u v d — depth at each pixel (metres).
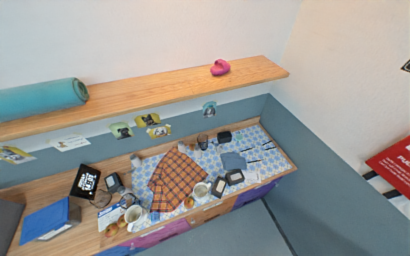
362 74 0.557
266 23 0.704
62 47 0.507
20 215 0.804
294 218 1.201
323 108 0.733
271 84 1.029
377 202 0.623
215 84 0.616
